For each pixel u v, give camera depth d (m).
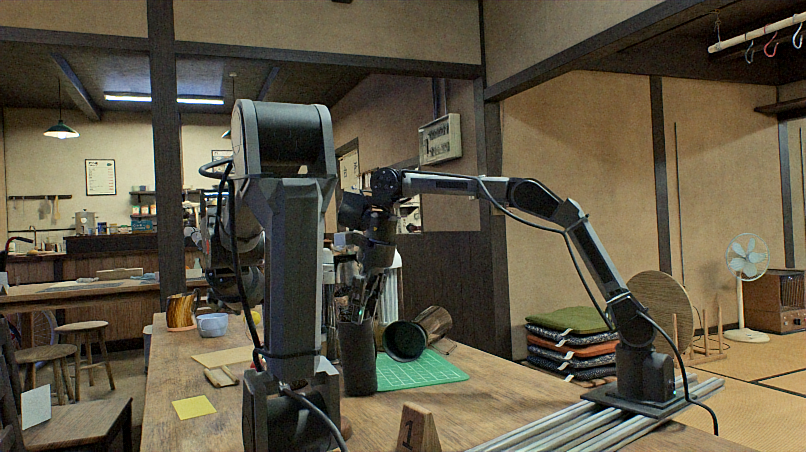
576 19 2.629
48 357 2.529
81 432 1.635
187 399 1.074
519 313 3.489
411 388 1.077
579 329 2.943
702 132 4.187
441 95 3.983
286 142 0.471
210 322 1.692
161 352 1.523
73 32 2.552
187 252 4.774
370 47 3.137
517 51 3.100
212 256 0.681
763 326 4.088
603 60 3.751
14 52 4.366
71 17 2.554
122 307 4.565
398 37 3.208
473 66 3.398
